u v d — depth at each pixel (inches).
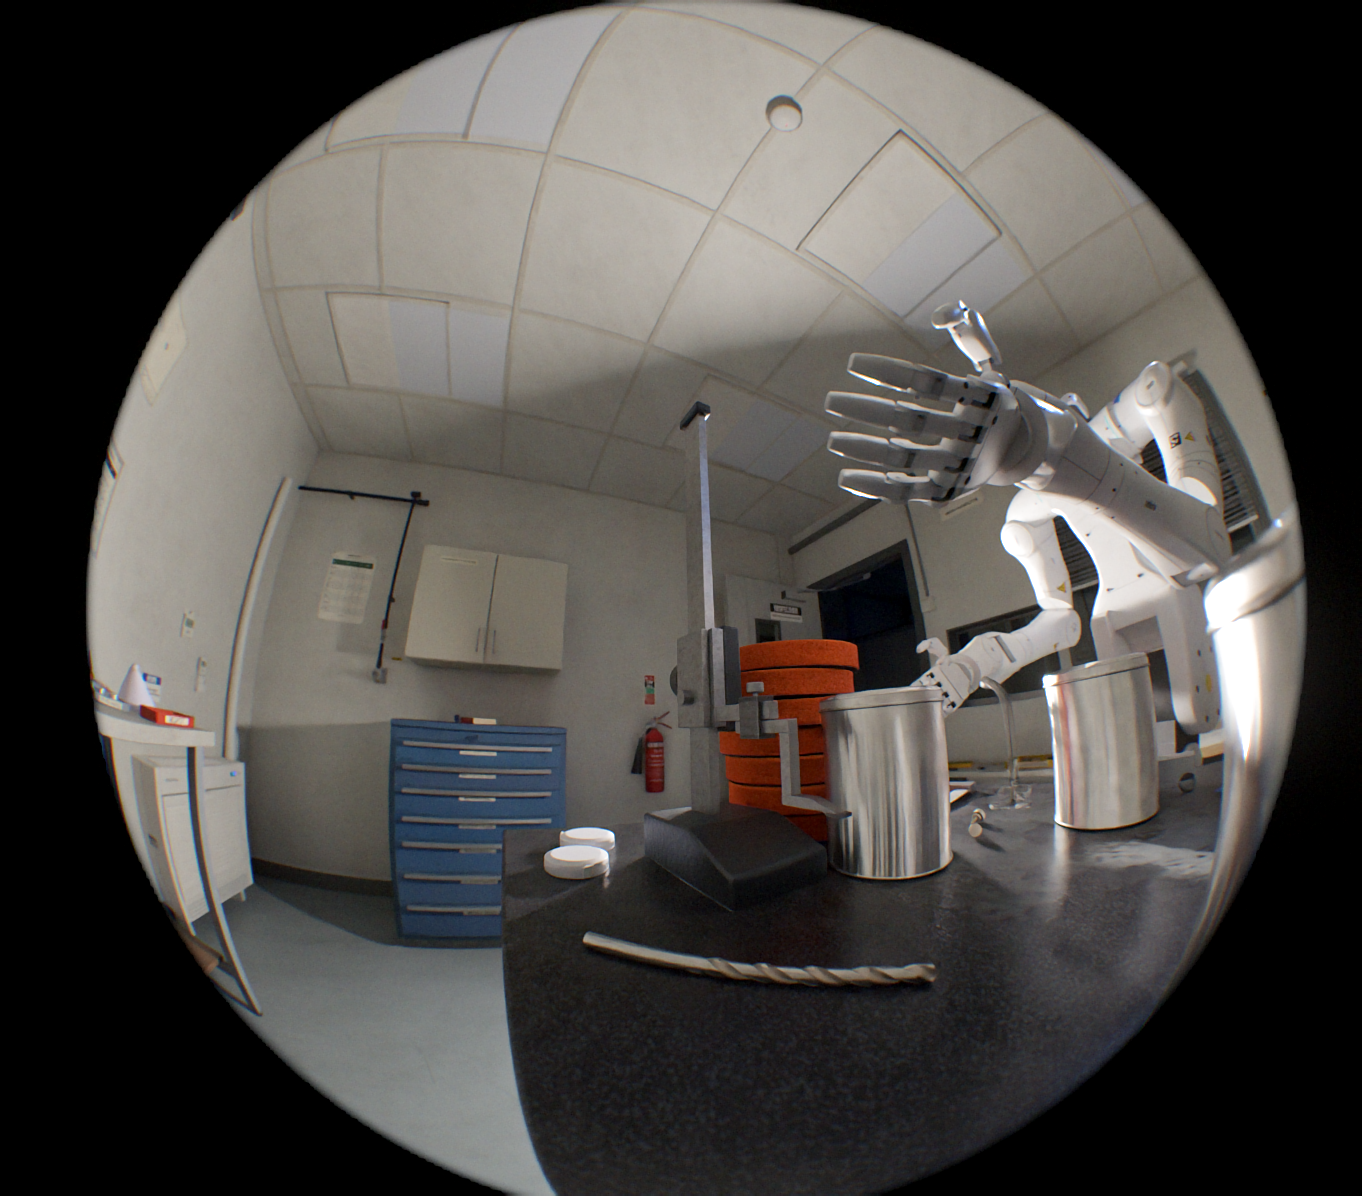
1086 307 38.71
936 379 6.15
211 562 38.10
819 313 53.59
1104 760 7.81
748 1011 4.23
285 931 30.23
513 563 77.99
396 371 56.42
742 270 46.93
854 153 27.88
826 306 52.17
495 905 49.48
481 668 76.40
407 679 71.51
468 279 43.33
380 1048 18.14
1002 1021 2.62
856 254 42.49
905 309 50.21
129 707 10.04
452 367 58.62
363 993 26.45
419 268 39.04
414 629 65.41
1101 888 4.62
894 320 53.05
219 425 32.62
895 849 8.66
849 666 14.91
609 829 15.36
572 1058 3.07
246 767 47.61
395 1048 19.36
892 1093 2.09
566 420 76.96
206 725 36.25
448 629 68.55
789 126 25.00
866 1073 2.56
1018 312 45.42
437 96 13.91
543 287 47.41
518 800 56.57
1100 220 21.42
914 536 87.39
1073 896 4.90
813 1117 2.00
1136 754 7.12
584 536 99.58
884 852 8.76
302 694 59.30
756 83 20.07
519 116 21.48
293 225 21.41
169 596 27.28
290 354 43.61
